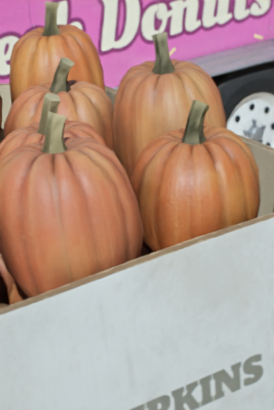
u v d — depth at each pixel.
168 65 1.360
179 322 1.137
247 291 1.180
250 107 4.579
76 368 1.077
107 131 1.449
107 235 1.098
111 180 1.109
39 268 1.094
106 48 4.319
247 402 1.227
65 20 4.178
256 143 1.414
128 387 1.121
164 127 1.318
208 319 1.159
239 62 4.450
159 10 4.411
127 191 1.126
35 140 1.268
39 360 1.049
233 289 1.168
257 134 4.592
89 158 1.104
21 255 1.100
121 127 1.361
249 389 1.223
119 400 1.119
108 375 1.102
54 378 1.065
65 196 1.075
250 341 1.203
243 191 1.197
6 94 1.796
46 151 1.127
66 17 4.177
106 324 1.085
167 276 1.115
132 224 1.129
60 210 1.078
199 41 4.569
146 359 1.125
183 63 1.381
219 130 1.240
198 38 4.562
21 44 1.600
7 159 1.118
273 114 4.677
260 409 1.242
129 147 1.357
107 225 1.097
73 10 4.186
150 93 1.322
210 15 4.563
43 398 1.064
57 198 1.077
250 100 4.582
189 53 4.558
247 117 4.585
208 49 4.608
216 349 1.177
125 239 1.119
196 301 1.144
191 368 1.164
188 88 1.327
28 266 1.104
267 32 4.765
